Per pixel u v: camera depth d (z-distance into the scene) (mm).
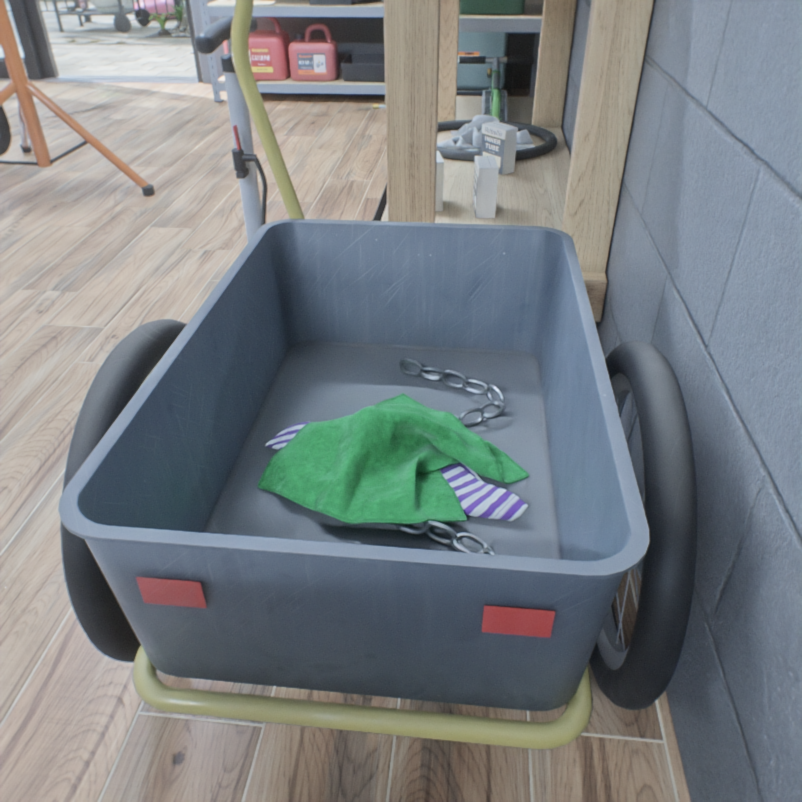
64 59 4515
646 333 1013
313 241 1008
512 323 1041
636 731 792
